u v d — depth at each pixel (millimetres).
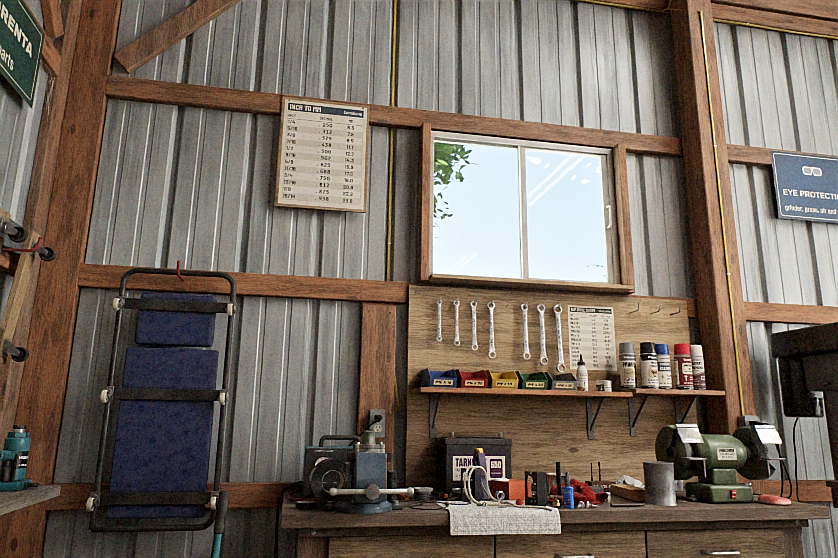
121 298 2269
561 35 3054
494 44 2966
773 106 3215
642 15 3180
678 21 3085
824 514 2039
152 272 2318
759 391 2822
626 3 3128
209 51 2679
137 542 2204
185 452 2208
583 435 2557
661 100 3082
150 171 2510
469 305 2588
